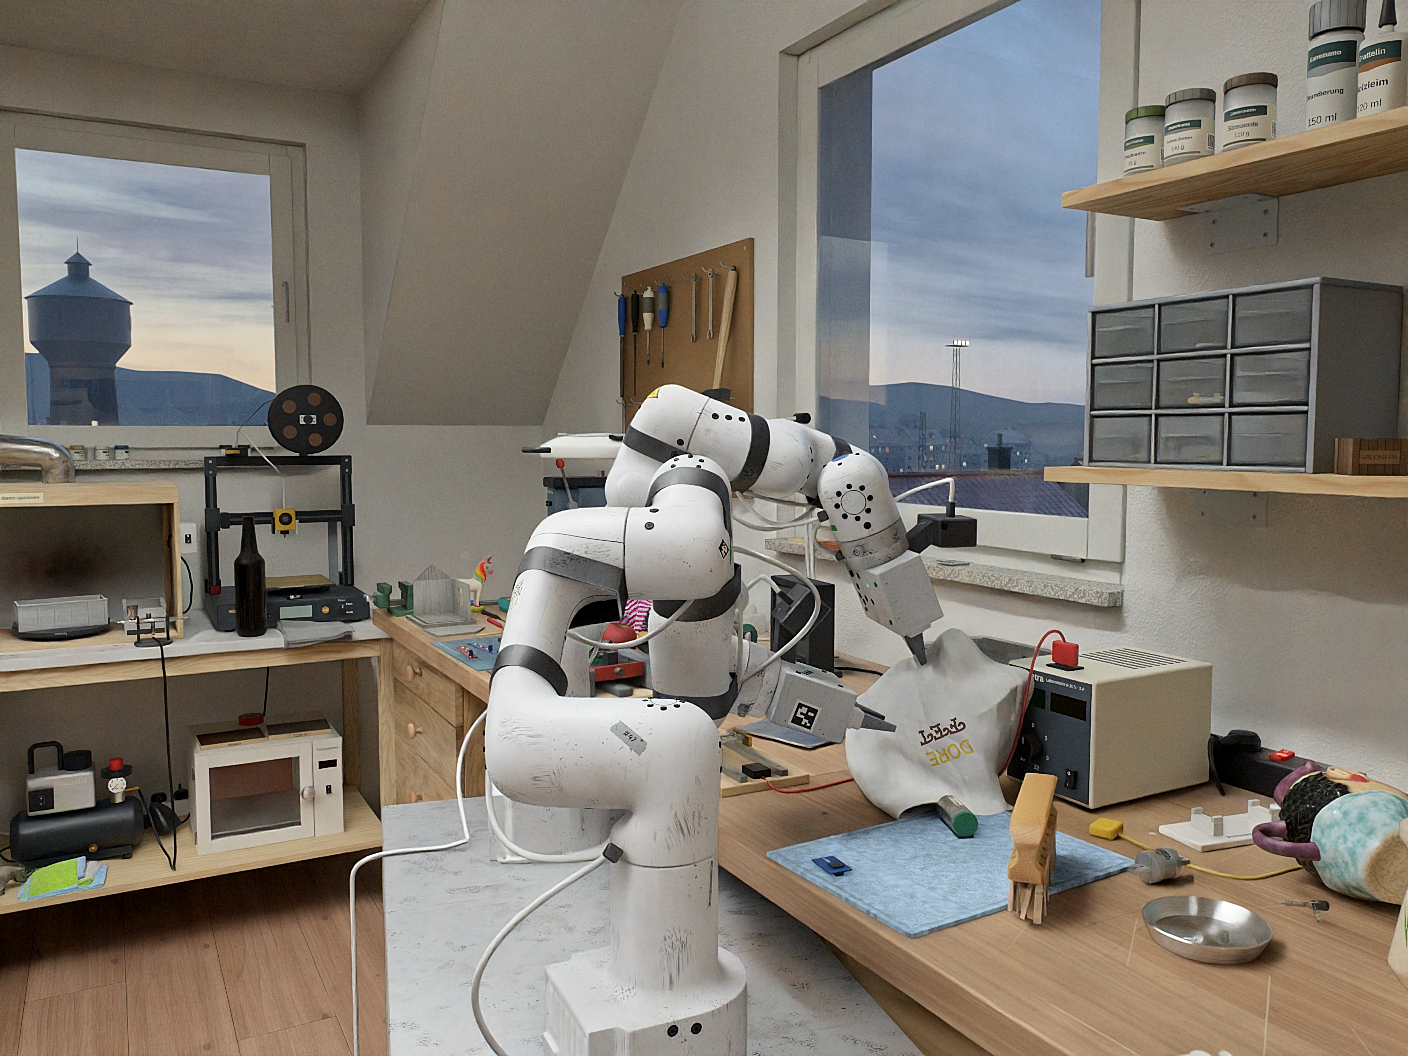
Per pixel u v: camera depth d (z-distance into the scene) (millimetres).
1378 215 1198
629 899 778
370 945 2608
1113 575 1588
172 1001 2350
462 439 3378
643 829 771
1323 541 1266
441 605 2513
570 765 767
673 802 765
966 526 1228
